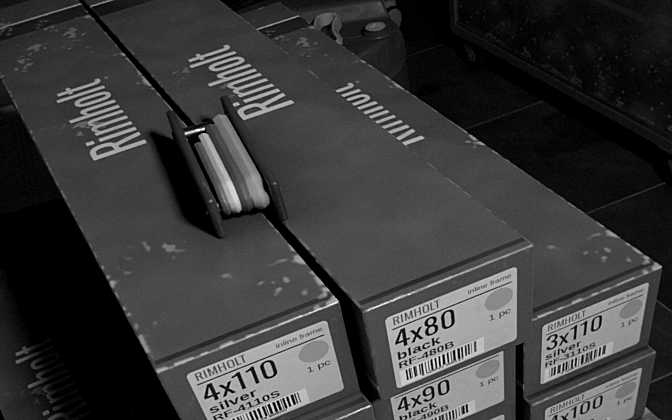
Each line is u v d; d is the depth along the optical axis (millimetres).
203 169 466
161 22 641
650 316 491
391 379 411
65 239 942
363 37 1548
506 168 552
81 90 576
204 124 480
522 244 386
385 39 1460
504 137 2282
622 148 2161
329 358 401
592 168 2118
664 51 1797
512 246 386
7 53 643
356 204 429
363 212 423
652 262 465
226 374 379
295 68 551
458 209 413
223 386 384
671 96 1842
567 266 474
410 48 2749
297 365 395
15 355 703
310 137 484
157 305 394
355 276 388
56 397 659
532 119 2326
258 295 388
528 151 2216
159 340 376
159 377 364
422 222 410
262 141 489
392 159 454
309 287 387
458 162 565
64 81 591
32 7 707
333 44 725
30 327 727
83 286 873
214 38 605
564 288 461
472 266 380
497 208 522
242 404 398
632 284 461
